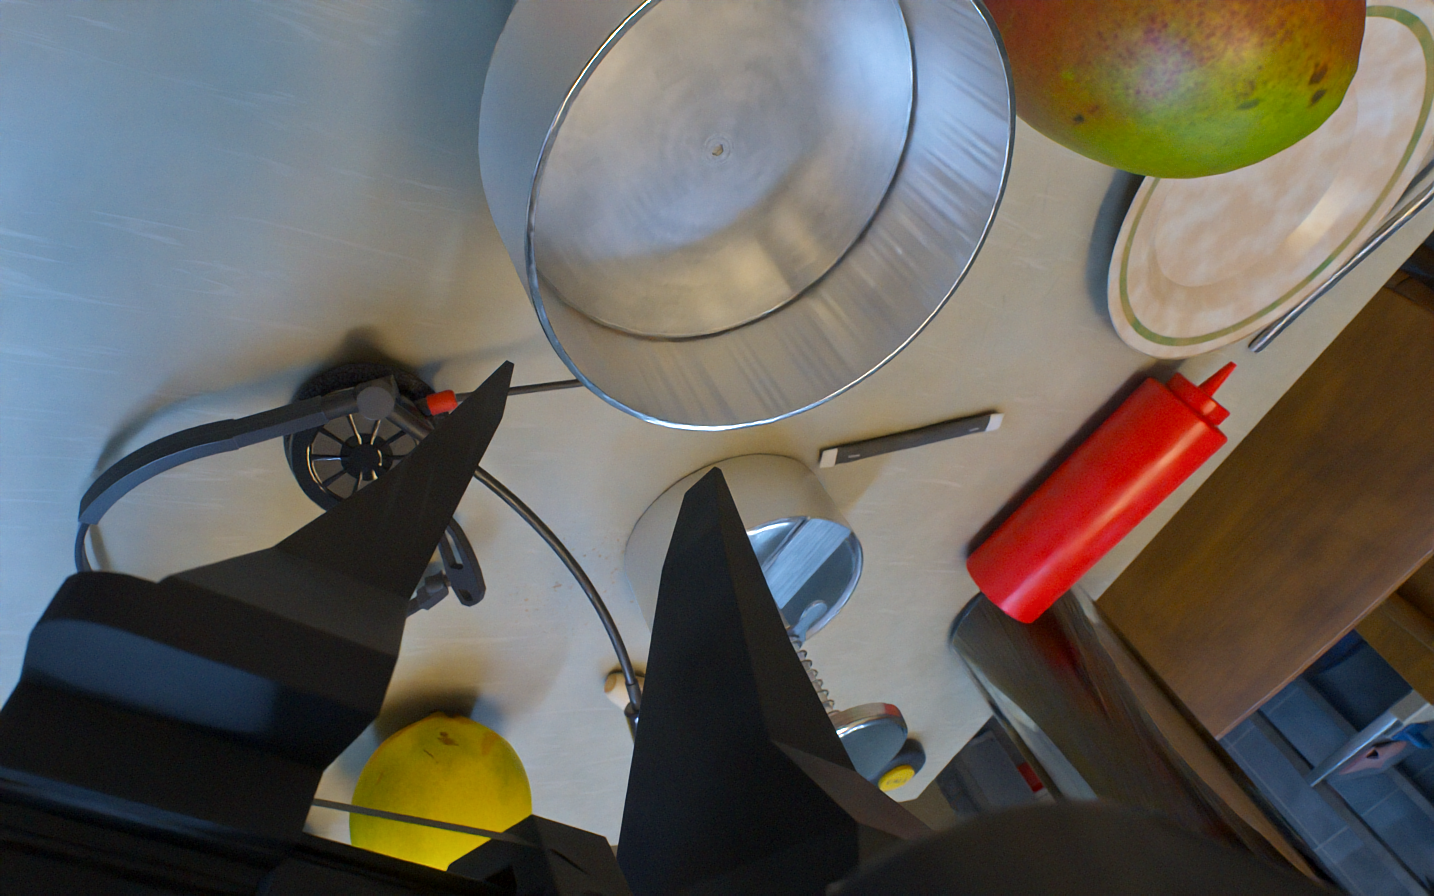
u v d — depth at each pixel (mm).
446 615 451
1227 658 857
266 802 91
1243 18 236
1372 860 2382
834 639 605
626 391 223
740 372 251
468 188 314
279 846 91
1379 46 411
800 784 120
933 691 713
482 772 451
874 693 678
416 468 124
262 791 91
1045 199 416
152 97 263
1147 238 439
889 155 246
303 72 273
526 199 175
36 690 85
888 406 471
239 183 286
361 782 453
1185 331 497
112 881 90
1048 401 519
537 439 399
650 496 449
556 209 220
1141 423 514
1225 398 587
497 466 401
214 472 351
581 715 554
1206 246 474
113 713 87
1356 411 766
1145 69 248
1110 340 503
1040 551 544
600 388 210
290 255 307
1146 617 913
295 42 267
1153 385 517
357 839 440
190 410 330
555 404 390
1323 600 800
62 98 255
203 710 86
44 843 86
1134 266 447
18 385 302
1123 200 435
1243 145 260
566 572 463
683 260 243
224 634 80
